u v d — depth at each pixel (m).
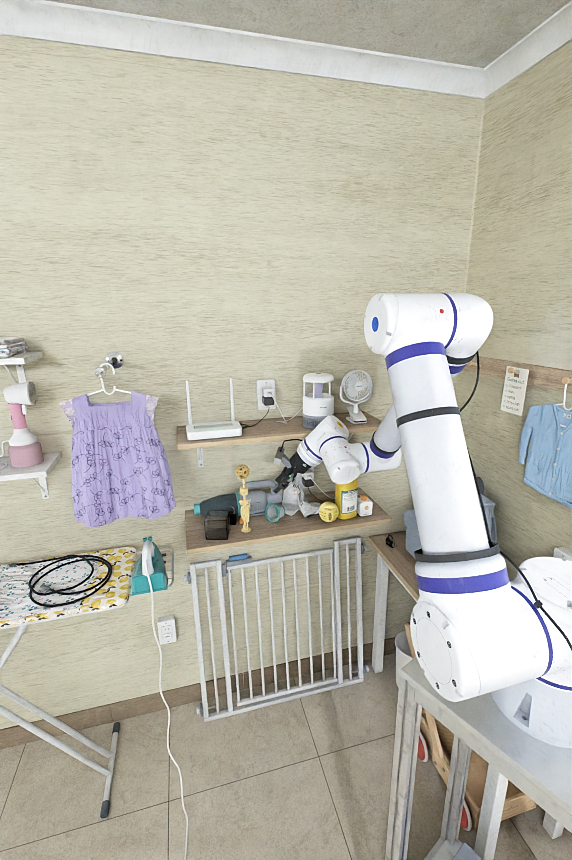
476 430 1.756
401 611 2.156
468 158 1.600
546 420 1.353
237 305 1.523
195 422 1.601
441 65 1.428
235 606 1.878
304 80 1.383
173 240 1.410
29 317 1.361
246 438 1.423
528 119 1.379
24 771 1.670
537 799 0.707
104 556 1.545
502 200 1.514
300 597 1.960
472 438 1.785
